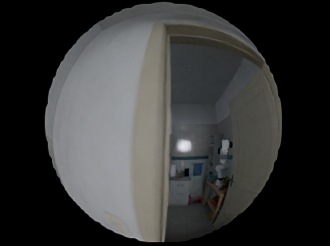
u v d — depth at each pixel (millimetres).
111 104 278
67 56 288
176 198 1957
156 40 313
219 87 1986
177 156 2642
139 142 228
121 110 268
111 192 216
